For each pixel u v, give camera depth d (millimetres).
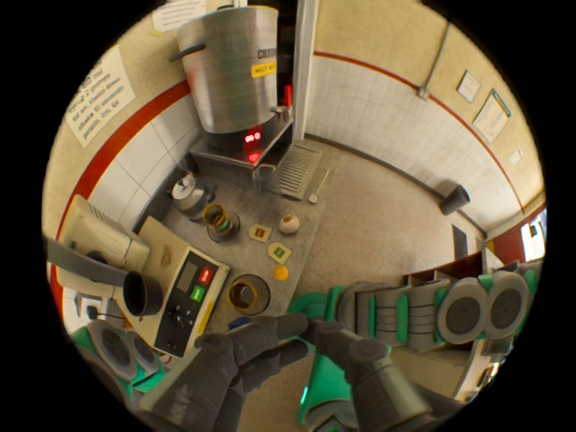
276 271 266
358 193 1645
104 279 115
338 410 186
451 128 881
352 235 1423
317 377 291
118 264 172
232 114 302
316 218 473
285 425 522
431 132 1098
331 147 1973
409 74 717
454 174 1284
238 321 317
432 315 142
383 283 302
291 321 78
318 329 78
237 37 132
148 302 167
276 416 591
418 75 667
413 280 1117
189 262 288
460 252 1362
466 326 77
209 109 278
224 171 465
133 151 242
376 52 686
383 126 1396
